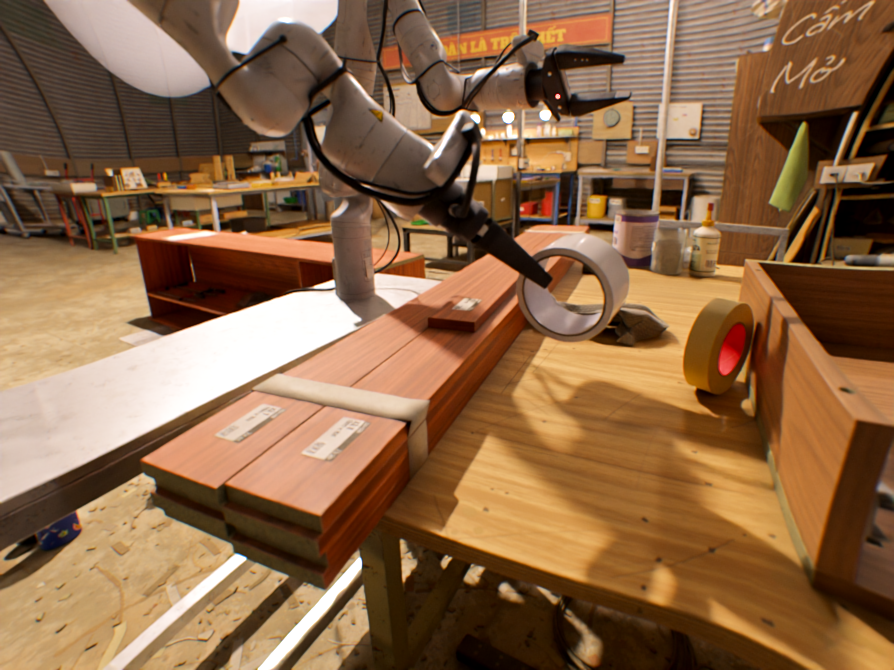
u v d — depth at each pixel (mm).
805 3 2482
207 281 3421
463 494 486
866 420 321
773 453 499
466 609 1148
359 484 409
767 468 511
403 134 442
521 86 768
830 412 363
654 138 6703
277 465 419
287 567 385
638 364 783
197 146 11329
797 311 812
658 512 455
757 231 2744
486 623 1109
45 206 9026
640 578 381
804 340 464
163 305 3325
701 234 1308
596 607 1141
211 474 407
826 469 358
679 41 6155
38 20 8869
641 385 711
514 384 720
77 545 1354
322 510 364
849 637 344
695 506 460
